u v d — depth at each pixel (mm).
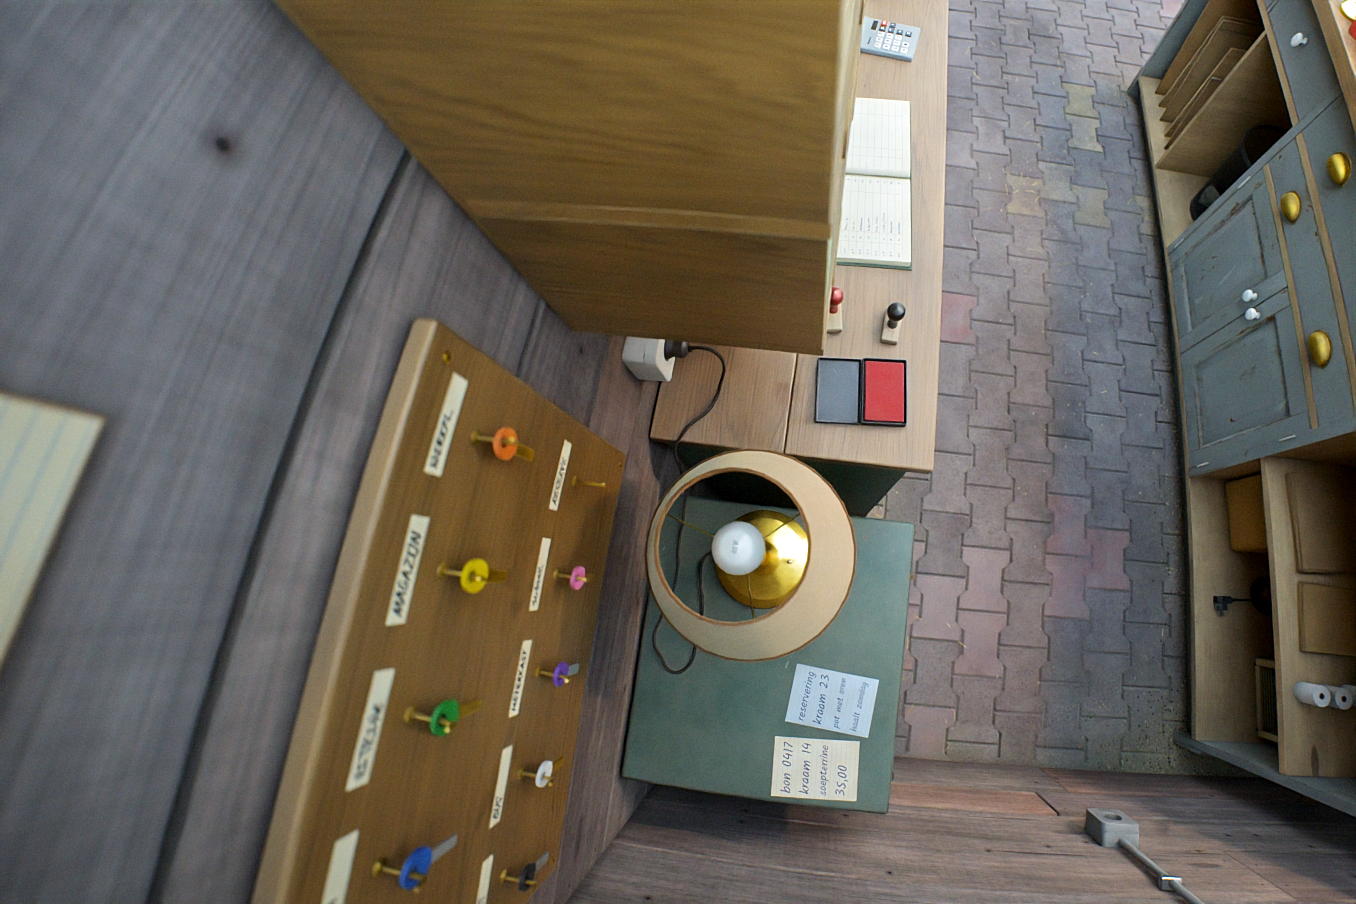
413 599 325
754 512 948
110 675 177
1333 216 1164
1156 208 2037
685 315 491
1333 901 806
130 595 183
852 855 896
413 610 325
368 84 251
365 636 285
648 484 884
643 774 835
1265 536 1435
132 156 169
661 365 729
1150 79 2113
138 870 186
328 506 278
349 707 275
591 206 344
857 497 1274
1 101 135
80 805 168
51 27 142
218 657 228
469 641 389
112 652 178
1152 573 1660
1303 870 907
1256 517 1476
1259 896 813
